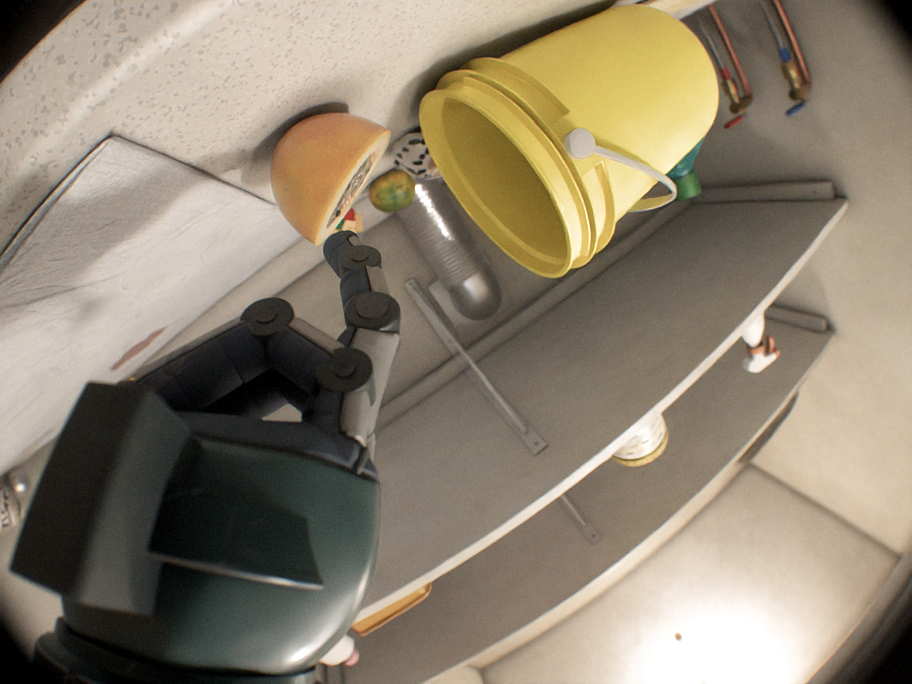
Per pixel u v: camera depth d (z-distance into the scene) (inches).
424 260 31.02
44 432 12.88
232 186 7.23
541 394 24.41
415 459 25.89
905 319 19.38
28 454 13.76
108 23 2.09
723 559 44.18
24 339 4.57
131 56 2.31
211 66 3.24
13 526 11.35
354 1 3.70
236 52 3.31
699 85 8.30
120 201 4.06
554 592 25.30
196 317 24.64
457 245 26.37
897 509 25.17
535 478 18.51
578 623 48.91
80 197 3.15
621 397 19.89
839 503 35.52
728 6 18.97
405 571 17.37
